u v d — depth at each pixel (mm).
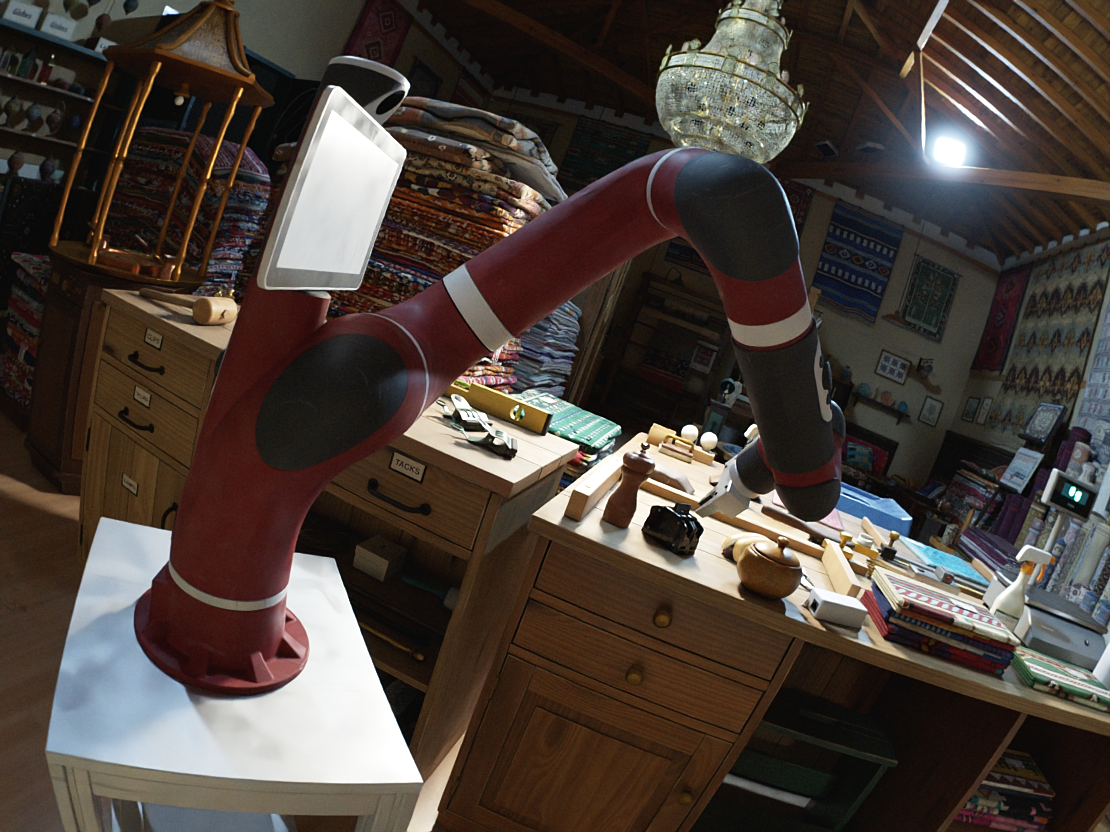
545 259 697
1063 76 3726
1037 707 855
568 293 730
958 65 5061
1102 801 849
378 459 1108
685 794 1016
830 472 742
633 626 1041
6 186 1929
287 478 515
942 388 8531
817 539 1454
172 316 1259
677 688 1033
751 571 1002
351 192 538
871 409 8831
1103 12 2771
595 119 9371
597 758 1081
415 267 2167
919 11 4726
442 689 1161
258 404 507
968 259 8225
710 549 1183
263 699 550
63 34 2781
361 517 1632
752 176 545
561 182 5803
